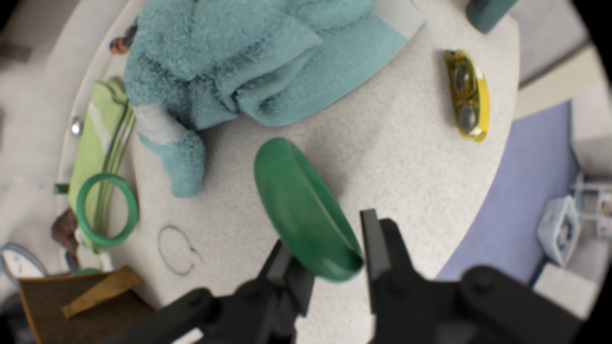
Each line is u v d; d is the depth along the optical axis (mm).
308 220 52
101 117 161
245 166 136
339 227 106
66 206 237
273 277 51
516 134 719
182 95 107
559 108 512
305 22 105
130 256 172
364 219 67
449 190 105
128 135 170
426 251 107
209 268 143
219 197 141
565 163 512
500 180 762
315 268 54
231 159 139
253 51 100
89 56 174
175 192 122
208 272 143
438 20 103
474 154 100
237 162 138
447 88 105
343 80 115
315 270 55
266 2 71
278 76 113
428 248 107
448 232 104
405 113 113
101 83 169
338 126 123
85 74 187
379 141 117
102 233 183
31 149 125
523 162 702
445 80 105
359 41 113
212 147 143
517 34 75
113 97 159
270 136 133
